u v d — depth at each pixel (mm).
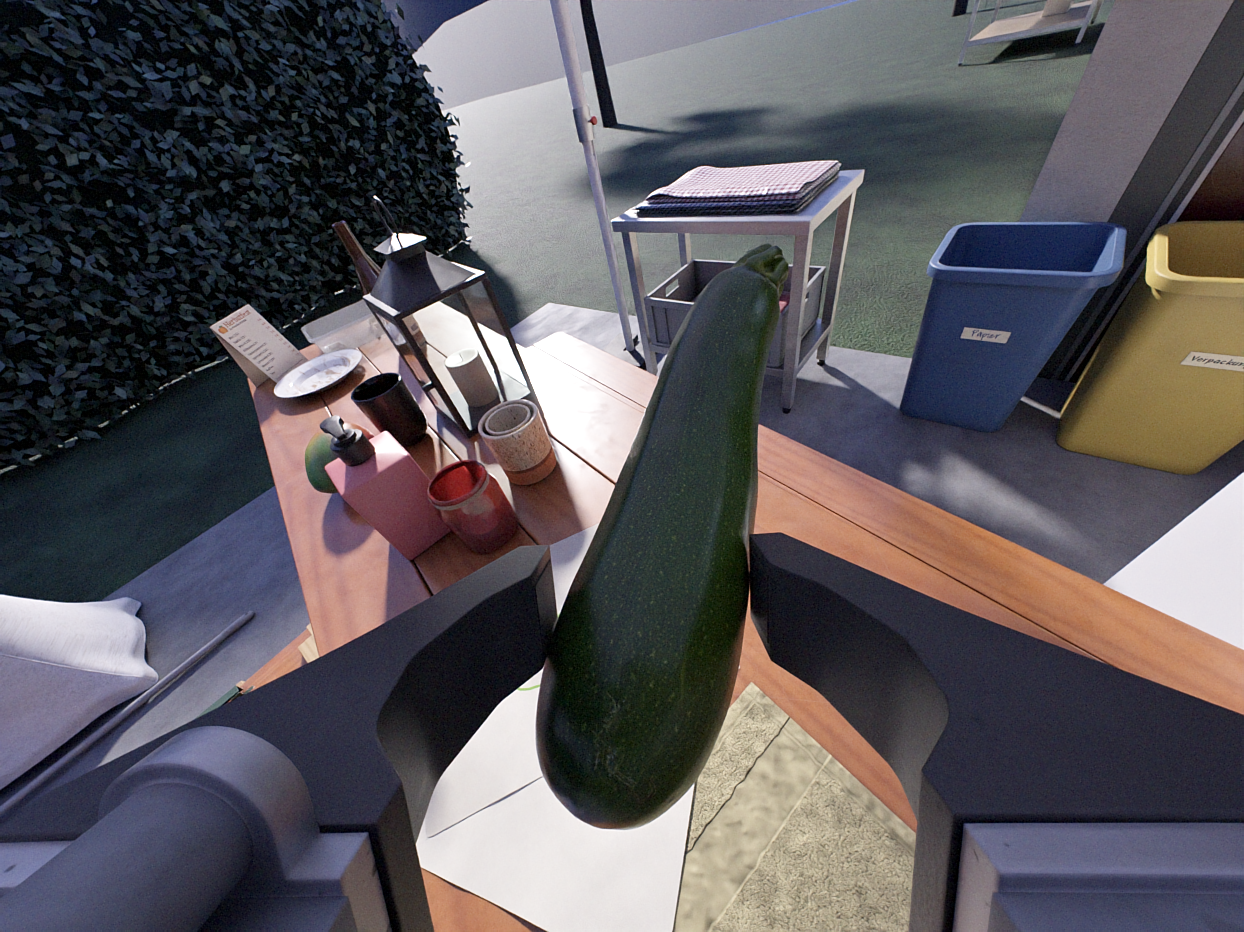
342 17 3171
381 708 58
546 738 94
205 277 3265
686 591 99
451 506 438
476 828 317
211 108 2952
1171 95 1043
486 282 585
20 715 1212
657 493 115
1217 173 1076
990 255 1349
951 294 1222
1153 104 1065
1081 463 1293
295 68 3214
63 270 2690
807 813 285
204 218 3137
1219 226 1065
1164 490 1185
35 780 1217
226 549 1816
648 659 92
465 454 648
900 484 1368
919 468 1397
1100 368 1180
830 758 302
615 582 103
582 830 303
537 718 101
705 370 136
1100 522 1158
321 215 3734
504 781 334
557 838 303
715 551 107
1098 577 1064
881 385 1715
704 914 262
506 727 362
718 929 257
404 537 495
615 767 87
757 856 275
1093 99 1111
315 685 64
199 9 2660
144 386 3253
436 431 710
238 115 2886
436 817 327
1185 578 781
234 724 57
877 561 400
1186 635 562
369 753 51
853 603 76
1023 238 1282
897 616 71
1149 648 560
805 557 97
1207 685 523
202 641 1491
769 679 349
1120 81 1071
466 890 295
